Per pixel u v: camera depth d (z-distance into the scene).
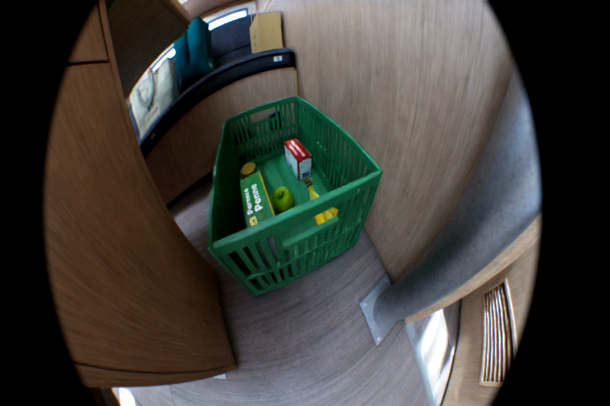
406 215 0.226
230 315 0.306
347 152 0.328
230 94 0.468
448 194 0.085
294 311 0.318
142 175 0.096
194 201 0.576
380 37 0.104
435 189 0.122
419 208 0.178
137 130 0.346
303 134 0.592
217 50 0.528
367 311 0.275
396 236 0.272
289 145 0.561
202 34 0.223
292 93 0.592
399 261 0.264
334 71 0.311
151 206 0.124
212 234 0.183
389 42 0.092
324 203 0.200
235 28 0.469
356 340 0.240
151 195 0.126
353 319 0.279
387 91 0.175
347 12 0.122
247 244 0.188
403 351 0.148
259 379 0.196
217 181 0.264
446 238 0.065
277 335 0.281
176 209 0.564
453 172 0.065
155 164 0.384
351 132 0.362
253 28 0.419
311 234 0.241
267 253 0.229
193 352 0.105
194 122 0.443
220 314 0.290
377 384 0.122
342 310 0.301
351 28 0.153
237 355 0.235
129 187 0.059
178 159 0.483
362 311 0.285
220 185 0.294
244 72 0.426
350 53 0.214
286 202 0.420
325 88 0.395
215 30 0.393
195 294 0.212
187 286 0.191
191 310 0.169
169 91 0.345
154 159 0.366
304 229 0.438
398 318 0.159
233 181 0.457
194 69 0.313
